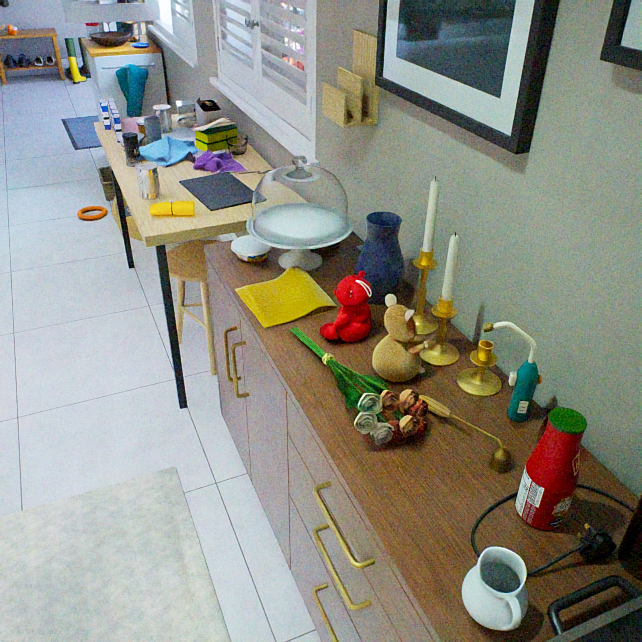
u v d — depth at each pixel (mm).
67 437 2293
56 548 1896
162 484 2107
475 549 978
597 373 1121
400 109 1549
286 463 1472
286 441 1428
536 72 1076
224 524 1983
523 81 1092
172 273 2387
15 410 2409
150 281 3233
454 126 1359
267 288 1626
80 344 2769
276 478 1604
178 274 2377
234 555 1890
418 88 1416
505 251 1288
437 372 1353
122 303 3054
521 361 1316
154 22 4203
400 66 1466
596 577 947
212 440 2289
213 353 2559
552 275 1175
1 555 1874
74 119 5541
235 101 2722
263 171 2452
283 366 1363
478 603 850
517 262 1260
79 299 3079
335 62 1825
